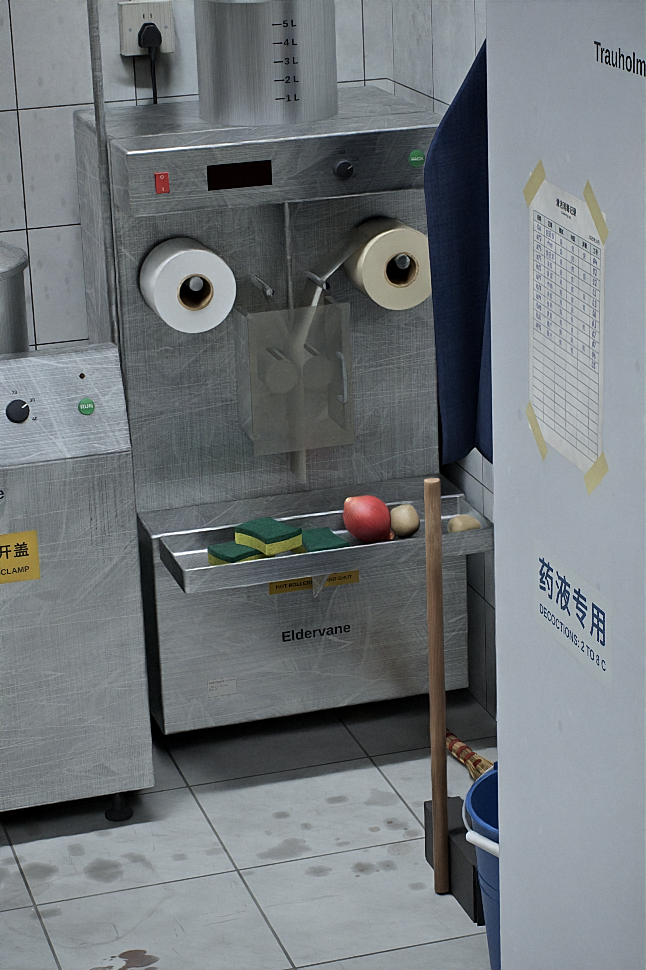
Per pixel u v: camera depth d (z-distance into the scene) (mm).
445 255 3344
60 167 3933
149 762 3577
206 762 3814
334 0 3985
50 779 3537
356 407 3832
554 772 1951
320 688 3827
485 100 3313
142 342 3695
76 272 3993
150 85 3936
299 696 3821
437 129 3288
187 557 3665
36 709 3498
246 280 3715
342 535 3734
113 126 3693
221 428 3775
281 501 3798
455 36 3696
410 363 3837
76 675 3500
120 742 3553
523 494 1939
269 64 3617
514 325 1910
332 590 3782
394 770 3759
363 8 4004
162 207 3516
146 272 3615
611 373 1729
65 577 3450
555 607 1897
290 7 3598
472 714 3953
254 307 3732
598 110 1691
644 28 1598
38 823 3628
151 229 3646
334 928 3283
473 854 3283
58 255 3975
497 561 2021
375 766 3775
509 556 1991
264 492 3829
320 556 3570
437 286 3353
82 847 3546
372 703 4012
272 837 3553
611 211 1691
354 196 3726
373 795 3676
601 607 1802
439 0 3746
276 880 3423
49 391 3398
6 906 3380
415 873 3427
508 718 2045
